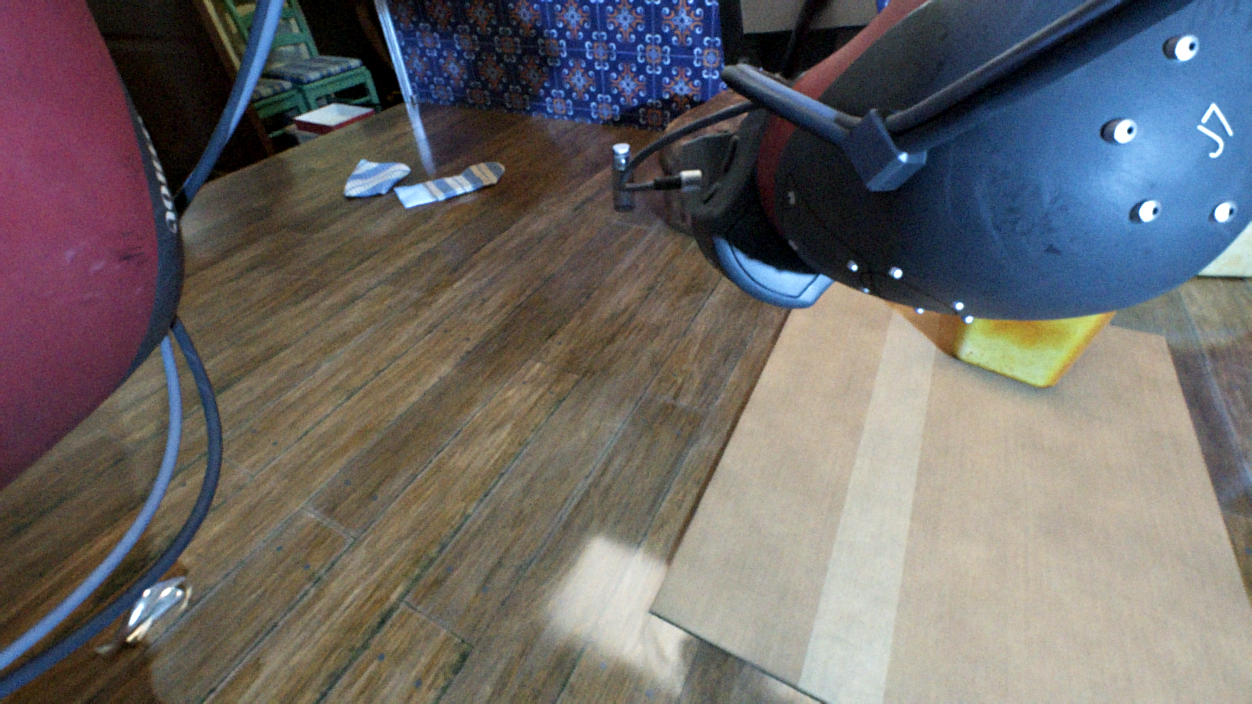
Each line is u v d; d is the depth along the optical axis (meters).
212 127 2.275
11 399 0.153
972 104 0.098
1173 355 0.545
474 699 0.348
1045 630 0.356
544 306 0.672
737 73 0.151
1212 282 0.631
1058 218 0.104
